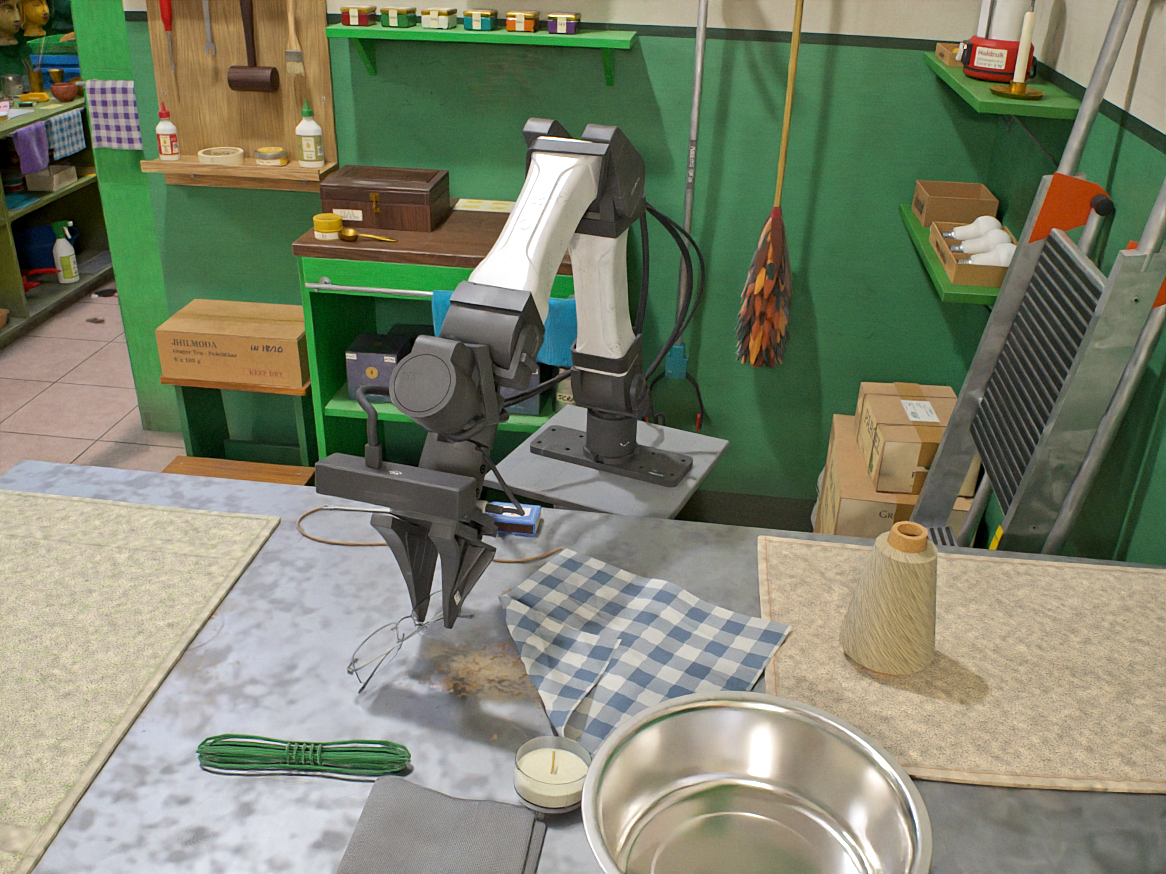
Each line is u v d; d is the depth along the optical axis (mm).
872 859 711
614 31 2096
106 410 3133
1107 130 1468
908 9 2013
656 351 2423
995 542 1334
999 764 800
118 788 764
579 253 1110
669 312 2373
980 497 1656
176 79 2263
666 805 761
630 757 728
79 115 3716
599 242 1091
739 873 710
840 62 2077
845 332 2339
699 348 2404
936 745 818
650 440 1371
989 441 1501
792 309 2331
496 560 1033
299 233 2408
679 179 2230
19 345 3556
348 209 2077
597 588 995
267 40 2198
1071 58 1645
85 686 853
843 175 2180
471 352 858
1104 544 1369
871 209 2204
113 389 3263
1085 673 897
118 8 2464
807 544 1068
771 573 1021
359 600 974
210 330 2297
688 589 1001
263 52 2211
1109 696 870
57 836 721
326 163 2294
